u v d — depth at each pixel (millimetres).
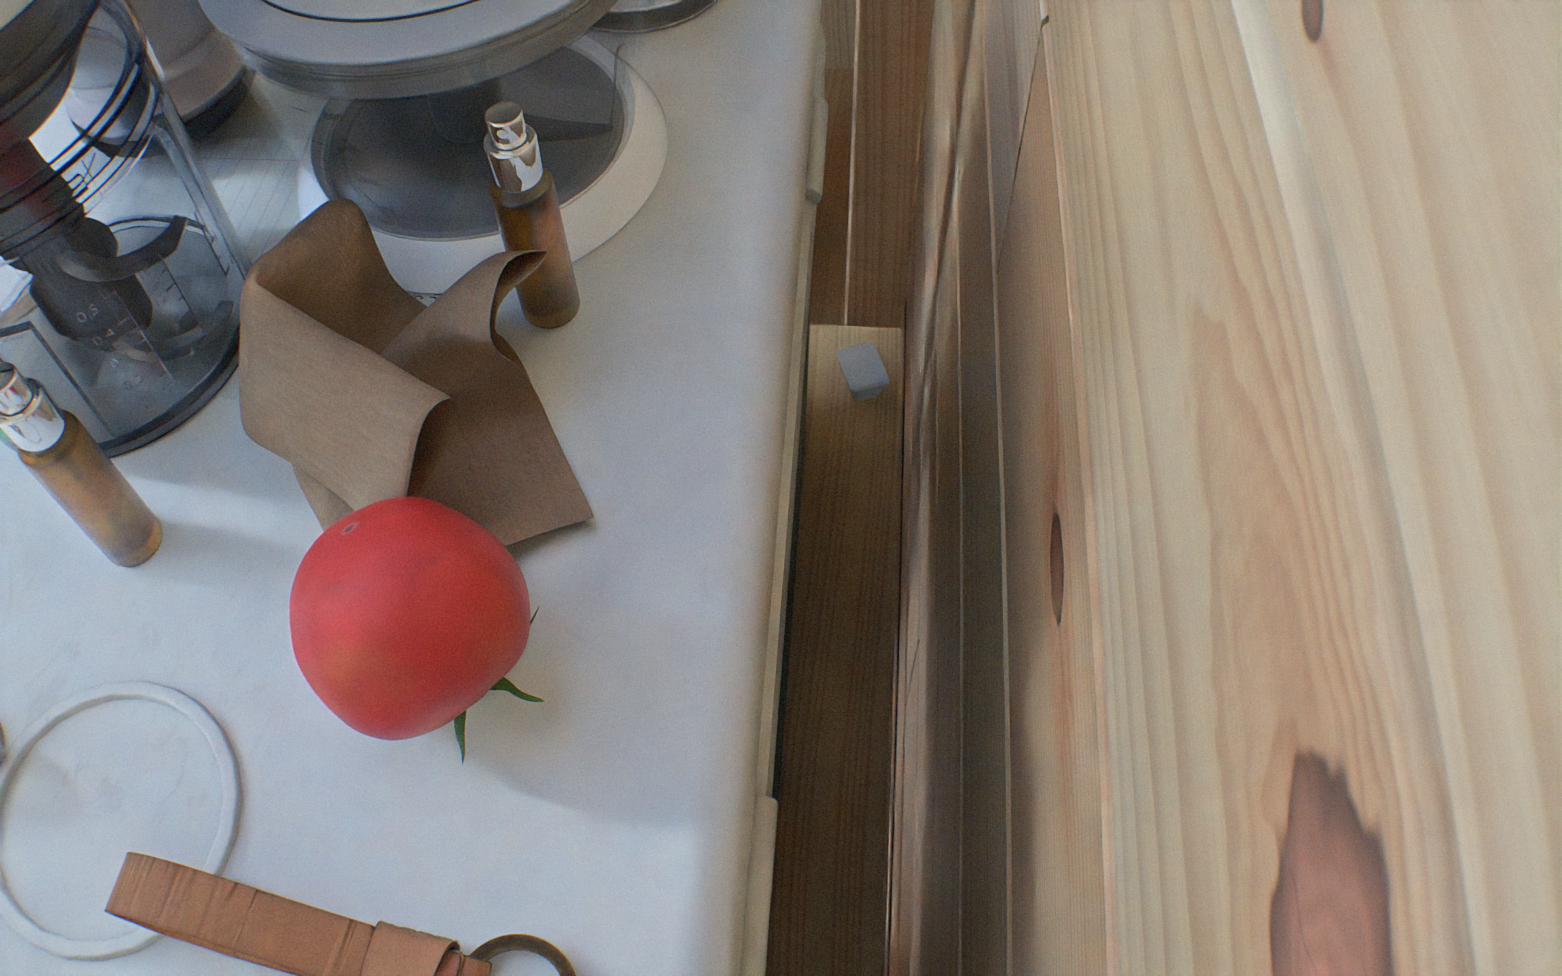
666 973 302
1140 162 269
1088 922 279
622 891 313
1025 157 461
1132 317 273
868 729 740
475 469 380
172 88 438
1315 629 156
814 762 729
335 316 383
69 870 314
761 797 377
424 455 347
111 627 355
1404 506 131
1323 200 159
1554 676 98
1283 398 173
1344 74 151
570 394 399
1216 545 202
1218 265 207
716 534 371
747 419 395
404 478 330
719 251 432
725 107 473
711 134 465
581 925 309
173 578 364
